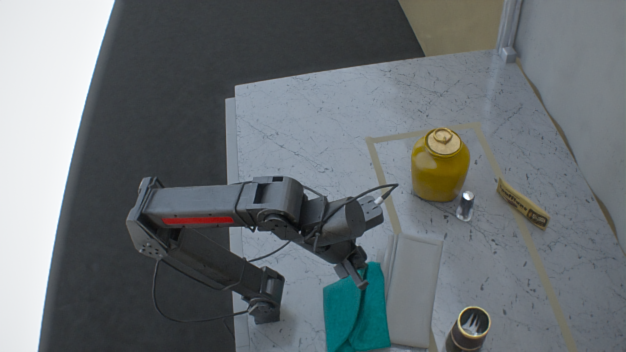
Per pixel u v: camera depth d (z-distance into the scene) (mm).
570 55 1192
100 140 2760
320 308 1069
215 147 2638
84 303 2114
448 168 1110
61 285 2180
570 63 1203
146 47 3291
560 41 1235
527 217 1149
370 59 2982
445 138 1109
